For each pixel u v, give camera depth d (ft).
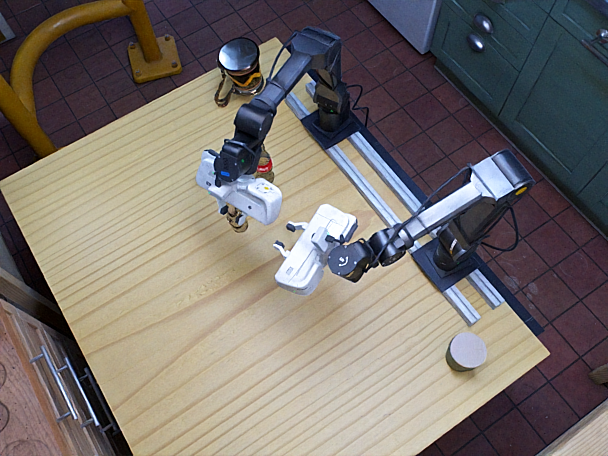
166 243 5.003
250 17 9.223
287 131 5.466
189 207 5.148
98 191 5.249
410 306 4.690
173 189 5.233
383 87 8.548
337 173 5.250
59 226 5.107
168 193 5.217
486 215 3.924
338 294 4.754
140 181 5.280
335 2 9.303
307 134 5.444
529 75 6.692
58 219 5.138
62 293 4.835
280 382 4.462
